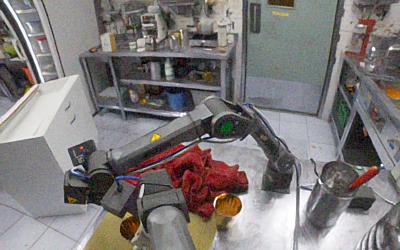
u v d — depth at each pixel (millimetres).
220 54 1851
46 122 1257
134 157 426
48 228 1445
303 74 2382
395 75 1487
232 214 614
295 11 2020
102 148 2277
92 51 2245
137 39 2387
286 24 2133
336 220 536
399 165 625
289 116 2620
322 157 2007
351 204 587
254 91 2703
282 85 2543
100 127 2606
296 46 2232
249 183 722
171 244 217
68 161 1444
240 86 2665
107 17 2584
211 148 877
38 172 1272
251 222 599
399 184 613
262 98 2722
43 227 1450
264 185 703
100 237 556
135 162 433
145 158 437
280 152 588
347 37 1926
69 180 416
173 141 440
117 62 2996
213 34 2061
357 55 1878
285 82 2509
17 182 1274
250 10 2167
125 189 407
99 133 2506
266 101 2728
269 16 2143
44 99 1831
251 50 2426
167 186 372
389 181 653
